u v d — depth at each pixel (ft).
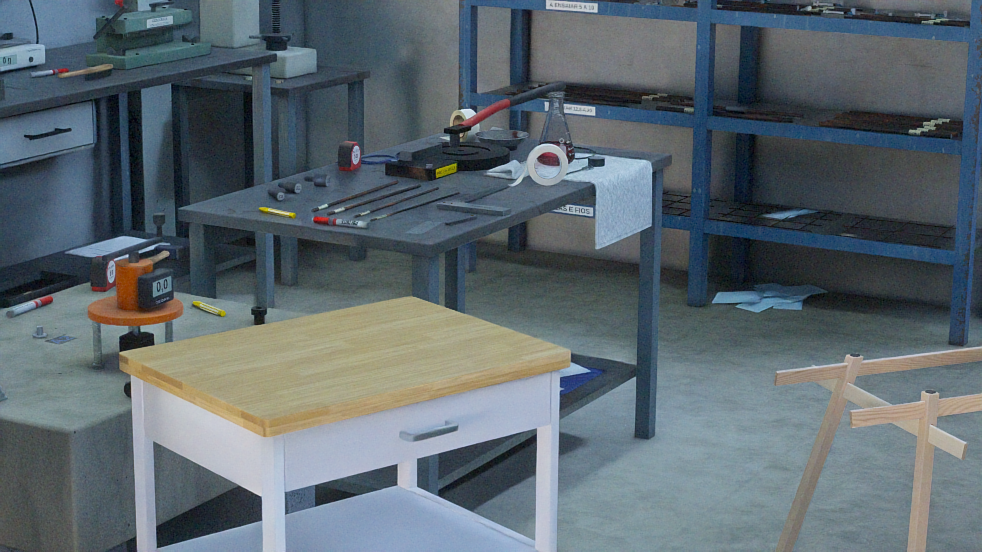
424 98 25.855
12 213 22.175
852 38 22.816
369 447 10.106
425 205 15.620
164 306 12.450
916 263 22.997
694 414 19.036
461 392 10.386
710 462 17.720
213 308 13.708
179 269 21.649
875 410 13.969
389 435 10.174
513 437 16.310
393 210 15.434
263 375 10.338
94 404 11.751
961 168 20.959
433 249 14.379
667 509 16.585
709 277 24.181
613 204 16.798
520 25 24.647
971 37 20.617
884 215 23.068
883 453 17.993
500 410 10.621
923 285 23.010
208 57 21.581
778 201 23.688
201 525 13.894
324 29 26.407
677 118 22.478
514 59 24.789
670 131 24.203
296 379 10.275
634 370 18.204
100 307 12.415
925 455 14.092
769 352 21.086
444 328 11.233
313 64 23.987
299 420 9.758
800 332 21.847
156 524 12.077
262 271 22.460
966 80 20.738
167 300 12.411
